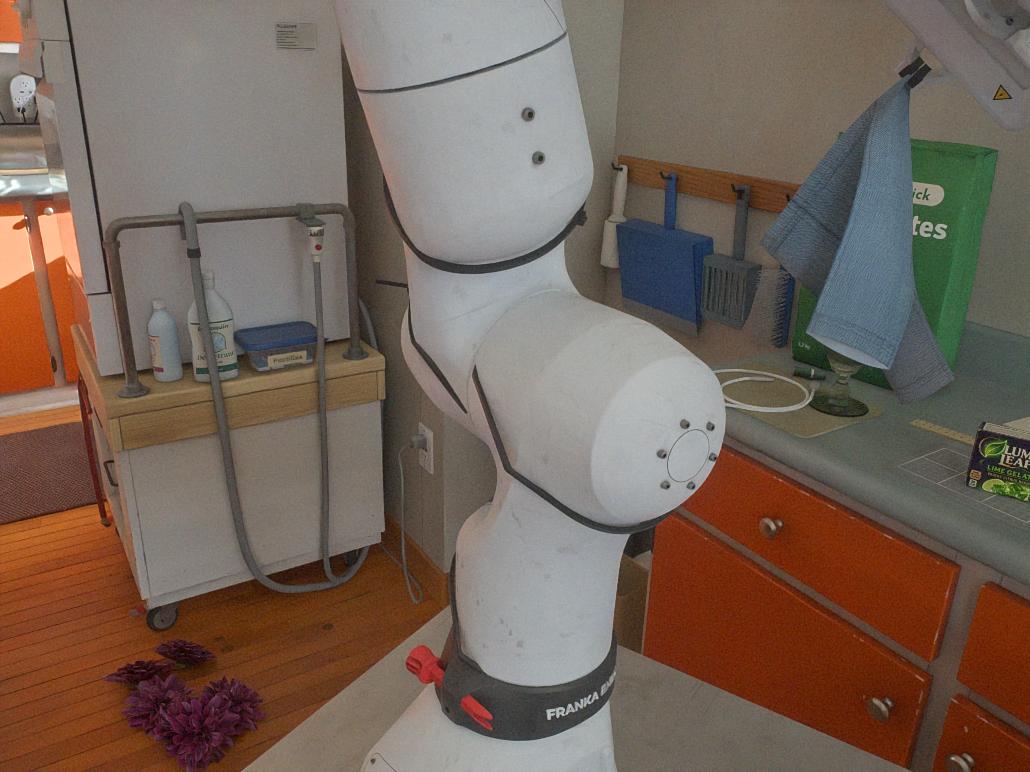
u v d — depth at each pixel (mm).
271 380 1841
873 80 1348
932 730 977
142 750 1631
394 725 588
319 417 1948
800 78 1464
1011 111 741
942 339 1170
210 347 1734
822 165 882
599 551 490
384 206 1979
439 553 2059
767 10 1498
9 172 3060
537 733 536
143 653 1894
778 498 1093
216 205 1785
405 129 393
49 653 1886
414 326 504
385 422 2217
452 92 376
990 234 1232
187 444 1798
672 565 1306
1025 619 840
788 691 1139
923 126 1290
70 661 1863
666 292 1786
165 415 1742
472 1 359
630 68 1828
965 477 968
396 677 741
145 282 1758
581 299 485
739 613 1195
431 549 2099
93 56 1579
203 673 1837
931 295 1153
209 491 1860
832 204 886
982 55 726
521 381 445
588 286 2007
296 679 1827
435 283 464
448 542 2029
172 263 1775
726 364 1321
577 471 419
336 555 2286
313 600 2093
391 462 2230
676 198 1745
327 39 1798
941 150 1128
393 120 394
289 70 1777
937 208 1129
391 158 412
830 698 1077
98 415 1861
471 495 2020
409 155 400
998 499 920
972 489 940
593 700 550
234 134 1759
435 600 2106
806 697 1112
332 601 2092
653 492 417
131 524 1789
